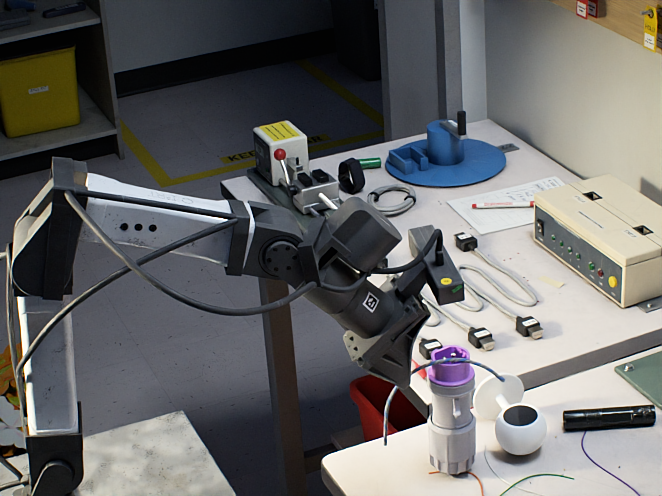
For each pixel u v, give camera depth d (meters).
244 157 4.622
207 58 5.333
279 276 1.420
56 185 1.318
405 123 2.852
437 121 2.465
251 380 3.366
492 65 2.616
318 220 1.459
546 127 2.479
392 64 2.840
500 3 2.523
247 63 5.414
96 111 4.793
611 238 1.983
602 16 2.176
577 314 1.965
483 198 2.330
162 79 5.290
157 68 5.262
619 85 2.213
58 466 1.475
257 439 3.137
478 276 2.089
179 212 1.385
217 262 1.415
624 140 2.241
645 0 2.049
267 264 1.411
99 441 1.738
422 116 2.764
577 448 1.672
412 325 1.494
